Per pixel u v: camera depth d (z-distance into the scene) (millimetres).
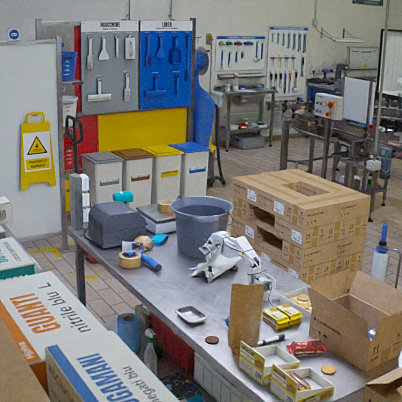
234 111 9015
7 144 4654
